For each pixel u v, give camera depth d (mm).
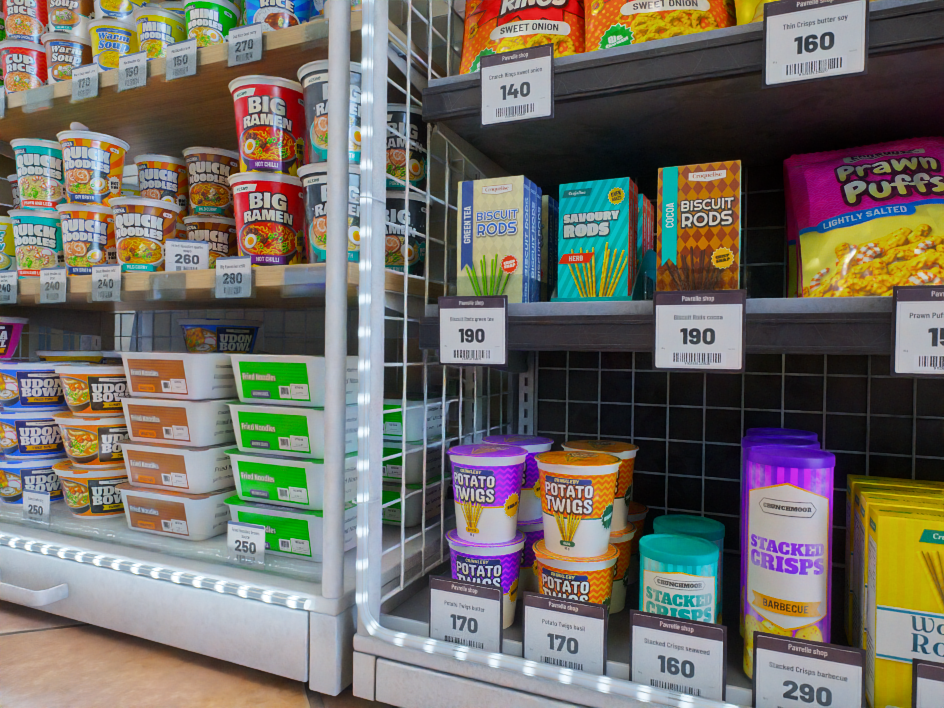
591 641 575
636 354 942
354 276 726
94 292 881
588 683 538
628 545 711
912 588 494
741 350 566
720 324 570
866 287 550
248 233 803
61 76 1018
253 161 804
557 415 991
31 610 887
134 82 913
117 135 1163
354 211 761
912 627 494
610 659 603
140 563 761
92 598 796
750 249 880
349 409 781
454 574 674
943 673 470
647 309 613
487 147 802
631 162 858
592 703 543
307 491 755
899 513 511
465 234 694
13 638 802
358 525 631
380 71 634
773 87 556
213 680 708
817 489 535
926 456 798
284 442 769
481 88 665
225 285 786
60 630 826
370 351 634
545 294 751
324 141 758
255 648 692
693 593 565
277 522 768
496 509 654
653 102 651
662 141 771
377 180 634
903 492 590
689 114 682
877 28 525
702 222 617
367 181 626
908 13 516
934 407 796
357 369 799
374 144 632
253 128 800
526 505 744
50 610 829
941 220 562
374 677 633
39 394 1002
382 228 640
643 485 939
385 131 654
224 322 1069
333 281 650
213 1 891
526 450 687
